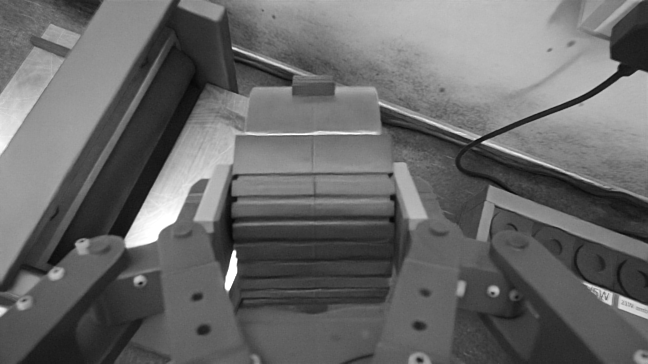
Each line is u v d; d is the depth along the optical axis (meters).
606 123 0.437
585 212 0.513
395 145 0.513
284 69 0.528
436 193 0.500
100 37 0.291
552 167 0.525
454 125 0.528
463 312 0.461
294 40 0.485
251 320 0.094
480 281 0.115
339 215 0.135
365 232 0.136
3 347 0.085
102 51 0.288
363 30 0.434
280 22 0.466
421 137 0.520
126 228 0.366
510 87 0.437
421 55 0.438
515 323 0.117
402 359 0.074
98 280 0.101
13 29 0.505
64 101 0.274
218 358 0.074
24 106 0.376
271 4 0.445
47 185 0.257
